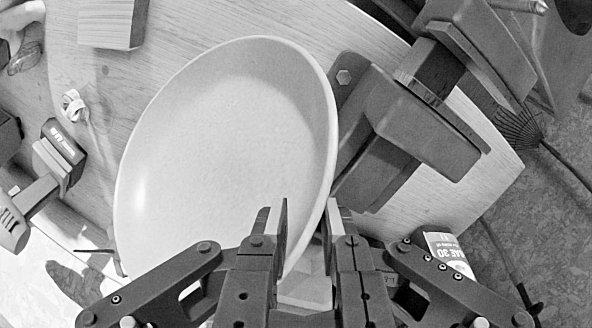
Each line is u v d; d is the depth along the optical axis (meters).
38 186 0.207
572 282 0.443
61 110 0.238
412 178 0.335
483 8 0.103
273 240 0.090
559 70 0.262
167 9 0.203
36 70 0.207
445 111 0.144
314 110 0.149
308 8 0.214
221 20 0.218
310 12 0.216
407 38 0.997
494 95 0.154
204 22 0.217
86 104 0.258
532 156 0.861
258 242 0.080
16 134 0.240
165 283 0.058
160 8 0.202
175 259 0.069
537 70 0.288
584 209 0.507
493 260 0.875
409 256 0.073
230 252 0.083
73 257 0.339
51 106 0.250
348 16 0.218
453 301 0.053
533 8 0.090
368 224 0.388
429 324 0.060
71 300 0.273
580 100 0.606
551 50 0.245
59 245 0.323
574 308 0.376
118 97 0.258
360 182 0.231
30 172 0.333
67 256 0.329
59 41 0.194
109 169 0.325
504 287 0.750
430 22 0.133
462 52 0.126
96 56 0.221
